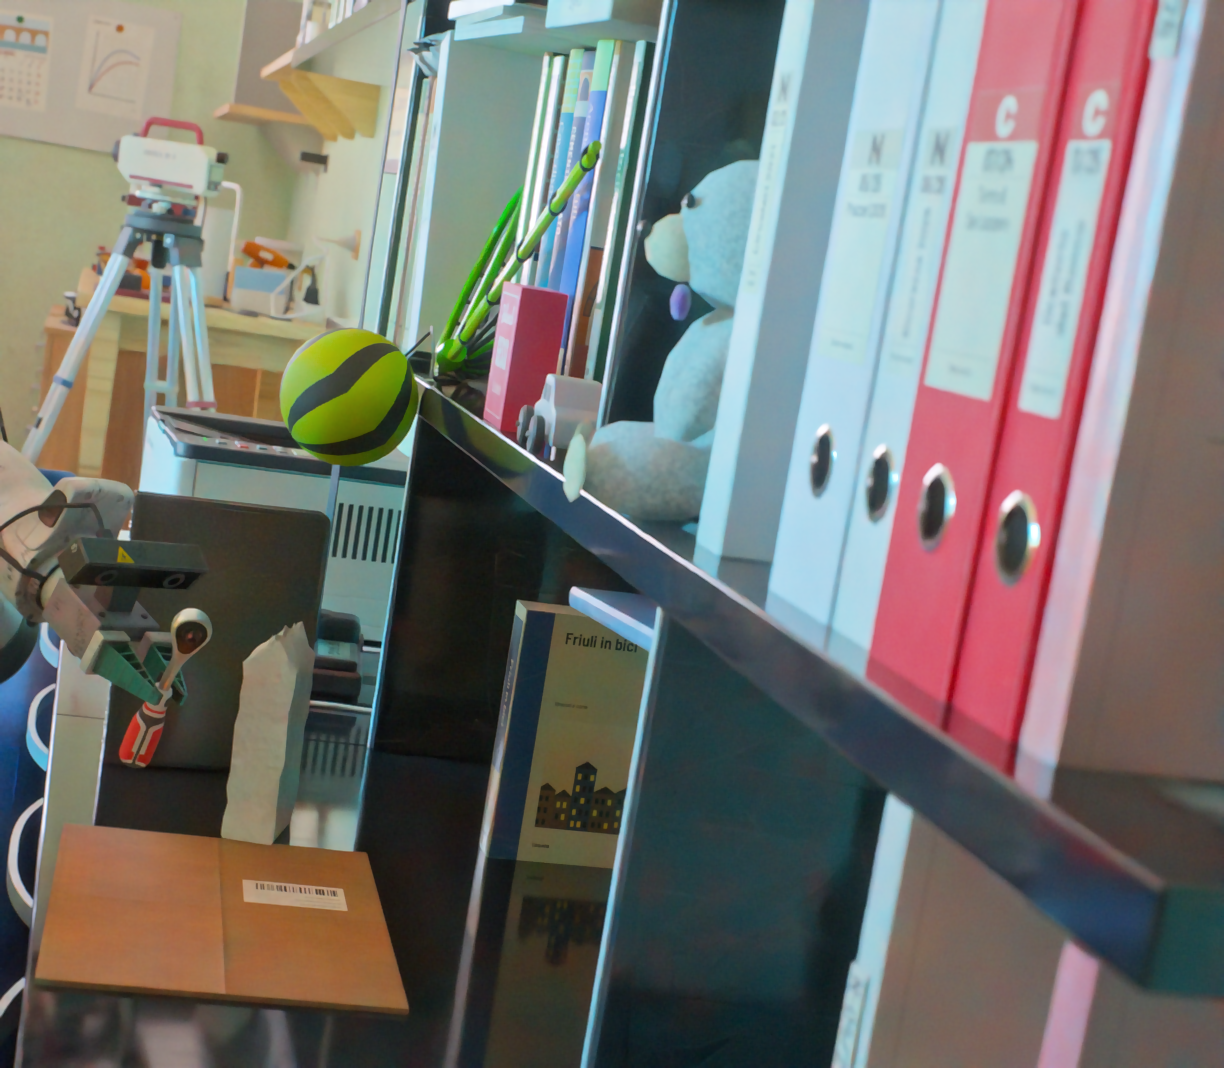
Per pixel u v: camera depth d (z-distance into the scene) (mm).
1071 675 667
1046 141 719
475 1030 1386
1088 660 668
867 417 860
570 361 1551
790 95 1002
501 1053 1354
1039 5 737
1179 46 644
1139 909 555
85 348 4279
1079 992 631
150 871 1580
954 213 789
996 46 769
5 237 6955
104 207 7010
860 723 759
